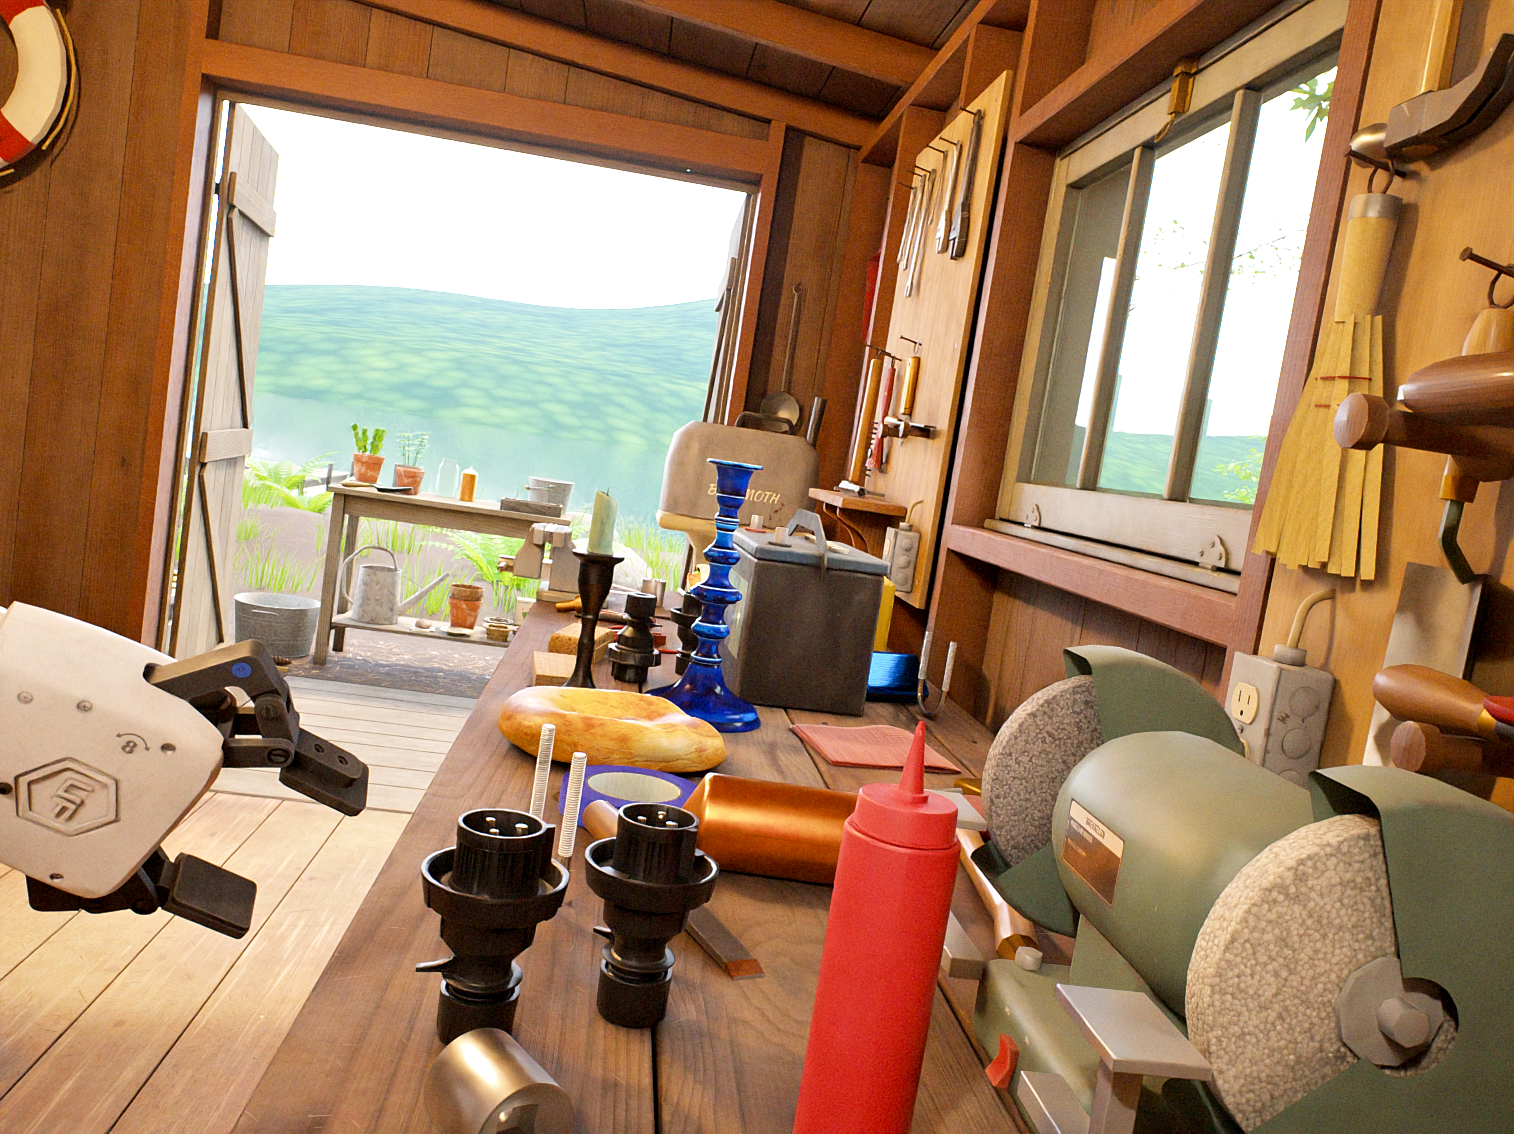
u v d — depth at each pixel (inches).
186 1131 75.31
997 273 73.26
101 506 129.16
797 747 51.74
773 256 133.86
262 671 19.27
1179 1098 19.65
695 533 111.15
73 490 128.69
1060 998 19.21
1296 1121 17.80
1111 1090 18.21
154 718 18.50
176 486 131.00
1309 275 37.90
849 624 59.36
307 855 122.53
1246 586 39.03
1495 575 27.43
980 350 73.65
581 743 42.42
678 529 110.53
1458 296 30.02
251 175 142.78
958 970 26.41
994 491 74.67
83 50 124.27
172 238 123.76
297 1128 19.97
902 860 20.00
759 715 56.94
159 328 124.55
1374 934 18.24
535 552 84.27
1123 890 22.34
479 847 22.60
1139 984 22.68
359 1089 21.36
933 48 107.62
